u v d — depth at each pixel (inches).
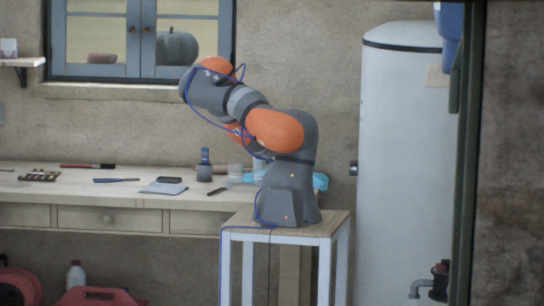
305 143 207.02
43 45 252.07
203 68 214.47
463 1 103.95
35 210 228.15
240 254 252.02
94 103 248.92
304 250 245.78
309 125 206.76
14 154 251.96
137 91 247.24
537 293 101.62
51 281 256.59
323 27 242.10
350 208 248.16
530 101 99.82
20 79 246.22
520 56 98.95
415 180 221.94
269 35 243.23
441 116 219.30
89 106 249.10
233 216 212.45
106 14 249.06
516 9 98.12
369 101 225.35
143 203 224.74
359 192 231.01
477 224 101.89
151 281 254.89
